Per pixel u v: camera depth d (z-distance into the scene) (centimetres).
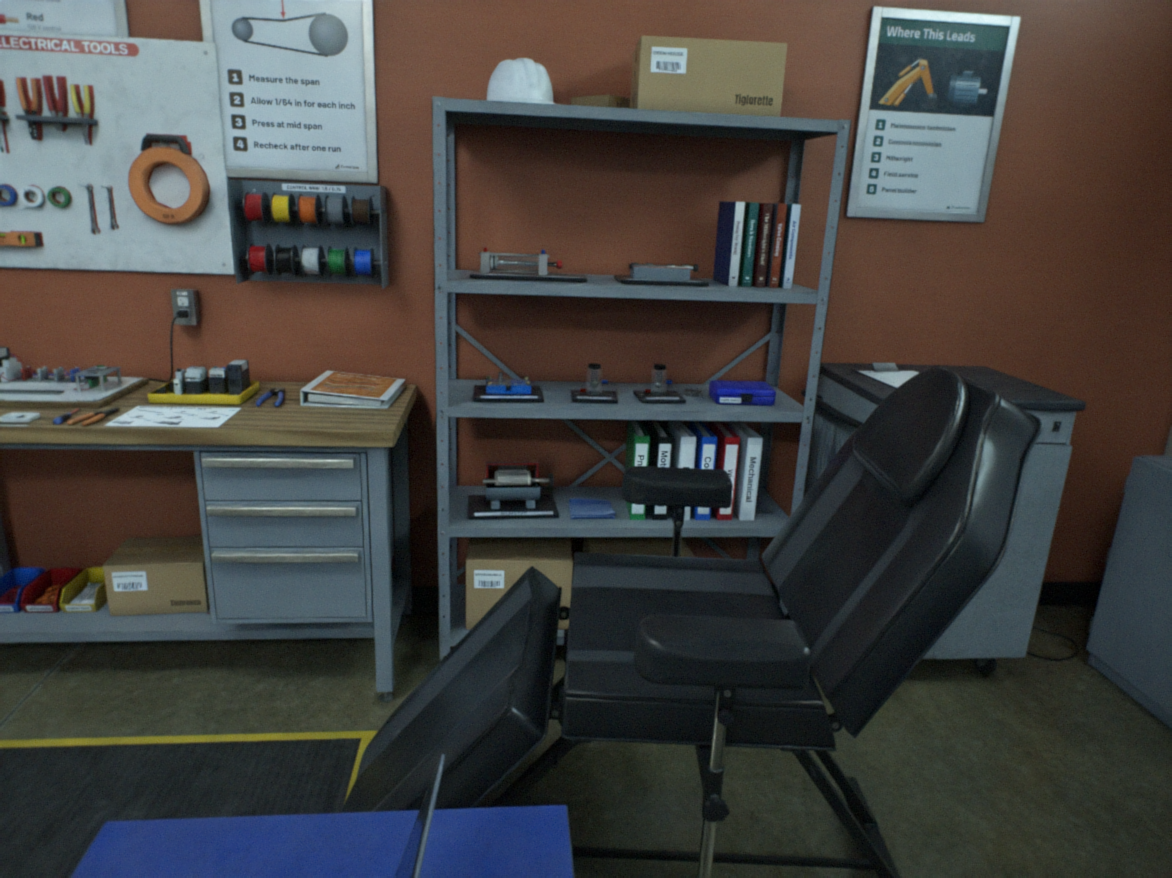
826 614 160.8
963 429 147.3
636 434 268.3
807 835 207.6
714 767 136.5
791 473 310.1
